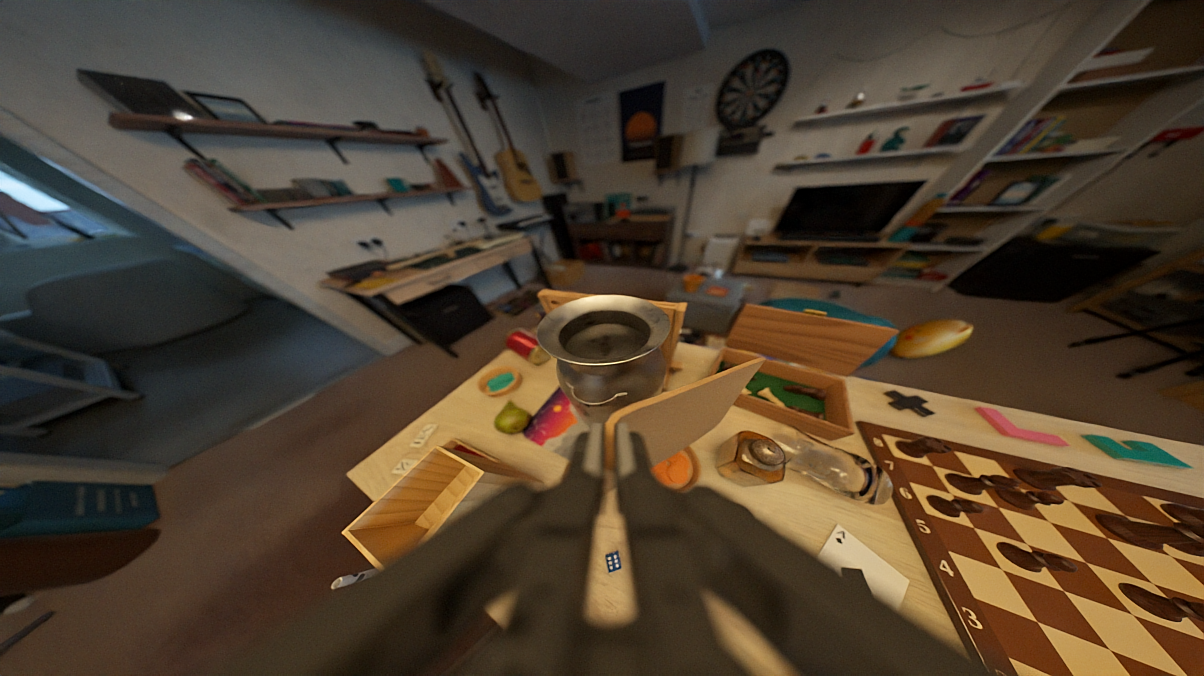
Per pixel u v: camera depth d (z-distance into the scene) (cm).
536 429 41.3
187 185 89.8
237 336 213.9
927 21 120.2
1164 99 108.2
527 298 221.8
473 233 197.2
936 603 22.3
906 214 176.1
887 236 178.6
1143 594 20.7
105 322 187.4
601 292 230.9
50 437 128.2
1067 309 148.9
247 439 116.5
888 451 32.9
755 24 140.3
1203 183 124.8
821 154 163.3
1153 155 122.5
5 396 130.3
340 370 158.1
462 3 97.1
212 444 115.4
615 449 8.6
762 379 46.1
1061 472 26.3
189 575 74.2
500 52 174.4
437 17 138.3
